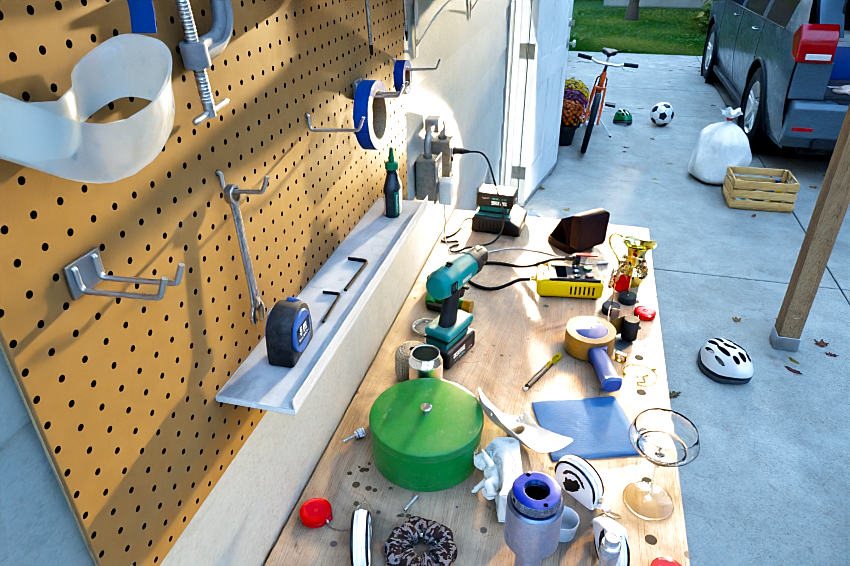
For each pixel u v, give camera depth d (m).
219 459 0.733
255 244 0.754
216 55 0.594
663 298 3.289
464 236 1.893
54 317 0.468
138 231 0.547
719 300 3.269
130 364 0.559
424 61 1.506
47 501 0.519
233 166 0.685
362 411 1.223
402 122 1.300
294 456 1.024
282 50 0.761
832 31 4.241
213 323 0.684
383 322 1.438
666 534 0.976
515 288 1.626
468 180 2.318
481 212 1.909
